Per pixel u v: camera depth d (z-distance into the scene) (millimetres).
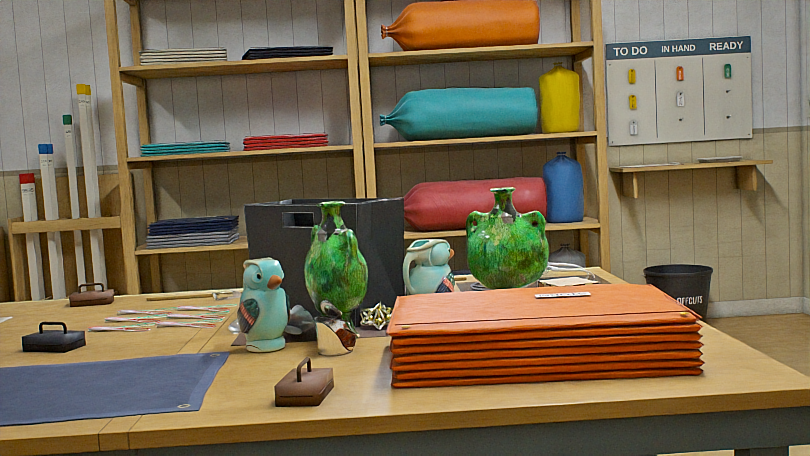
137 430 1417
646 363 1553
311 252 1999
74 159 4754
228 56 4801
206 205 4870
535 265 2146
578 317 1585
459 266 4941
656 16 4848
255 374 1740
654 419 1479
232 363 1845
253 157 4854
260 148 4378
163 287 4904
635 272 4972
